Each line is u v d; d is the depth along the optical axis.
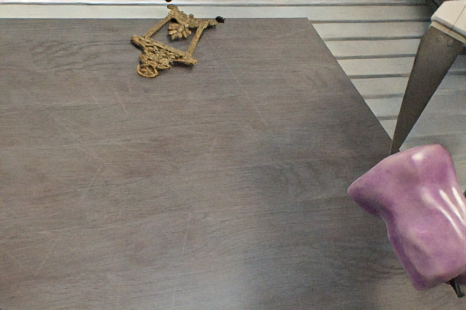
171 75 1.100
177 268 0.870
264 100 1.116
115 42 1.119
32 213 0.871
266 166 1.022
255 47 1.200
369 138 1.118
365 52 1.273
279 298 0.878
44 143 0.948
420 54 0.721
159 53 1.113
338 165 1.060
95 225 0.882
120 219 0.897
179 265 0.874
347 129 1.119
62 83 1.030
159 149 0.992
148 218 0.909
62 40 1.091
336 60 1.232
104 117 1.007
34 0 1.141
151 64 1.092
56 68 1.048
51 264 0.832
